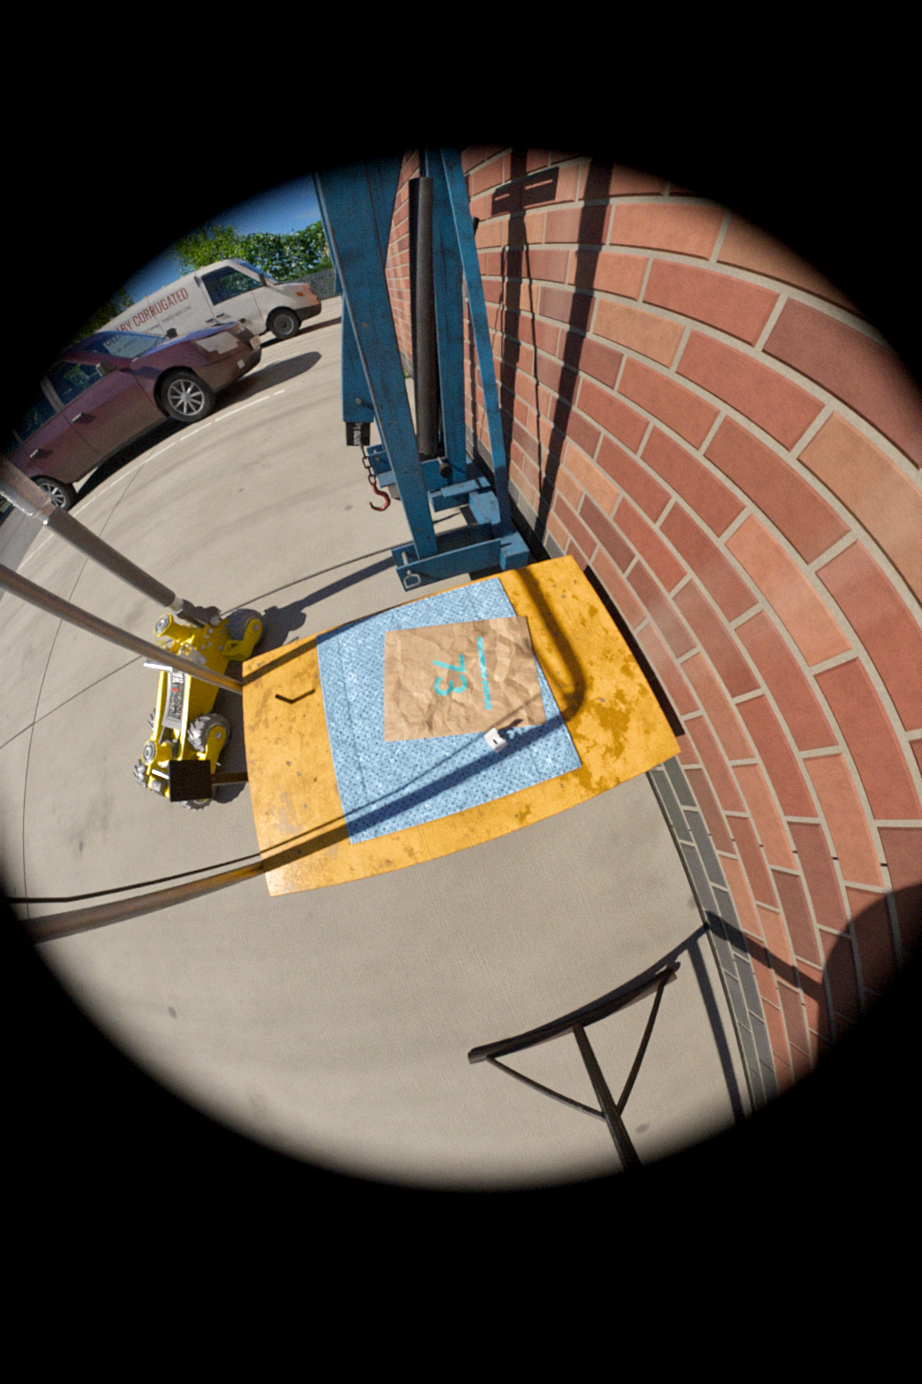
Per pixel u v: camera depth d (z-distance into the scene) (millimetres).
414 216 233
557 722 476
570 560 612
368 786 441
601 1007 474
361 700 497
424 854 405
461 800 432
